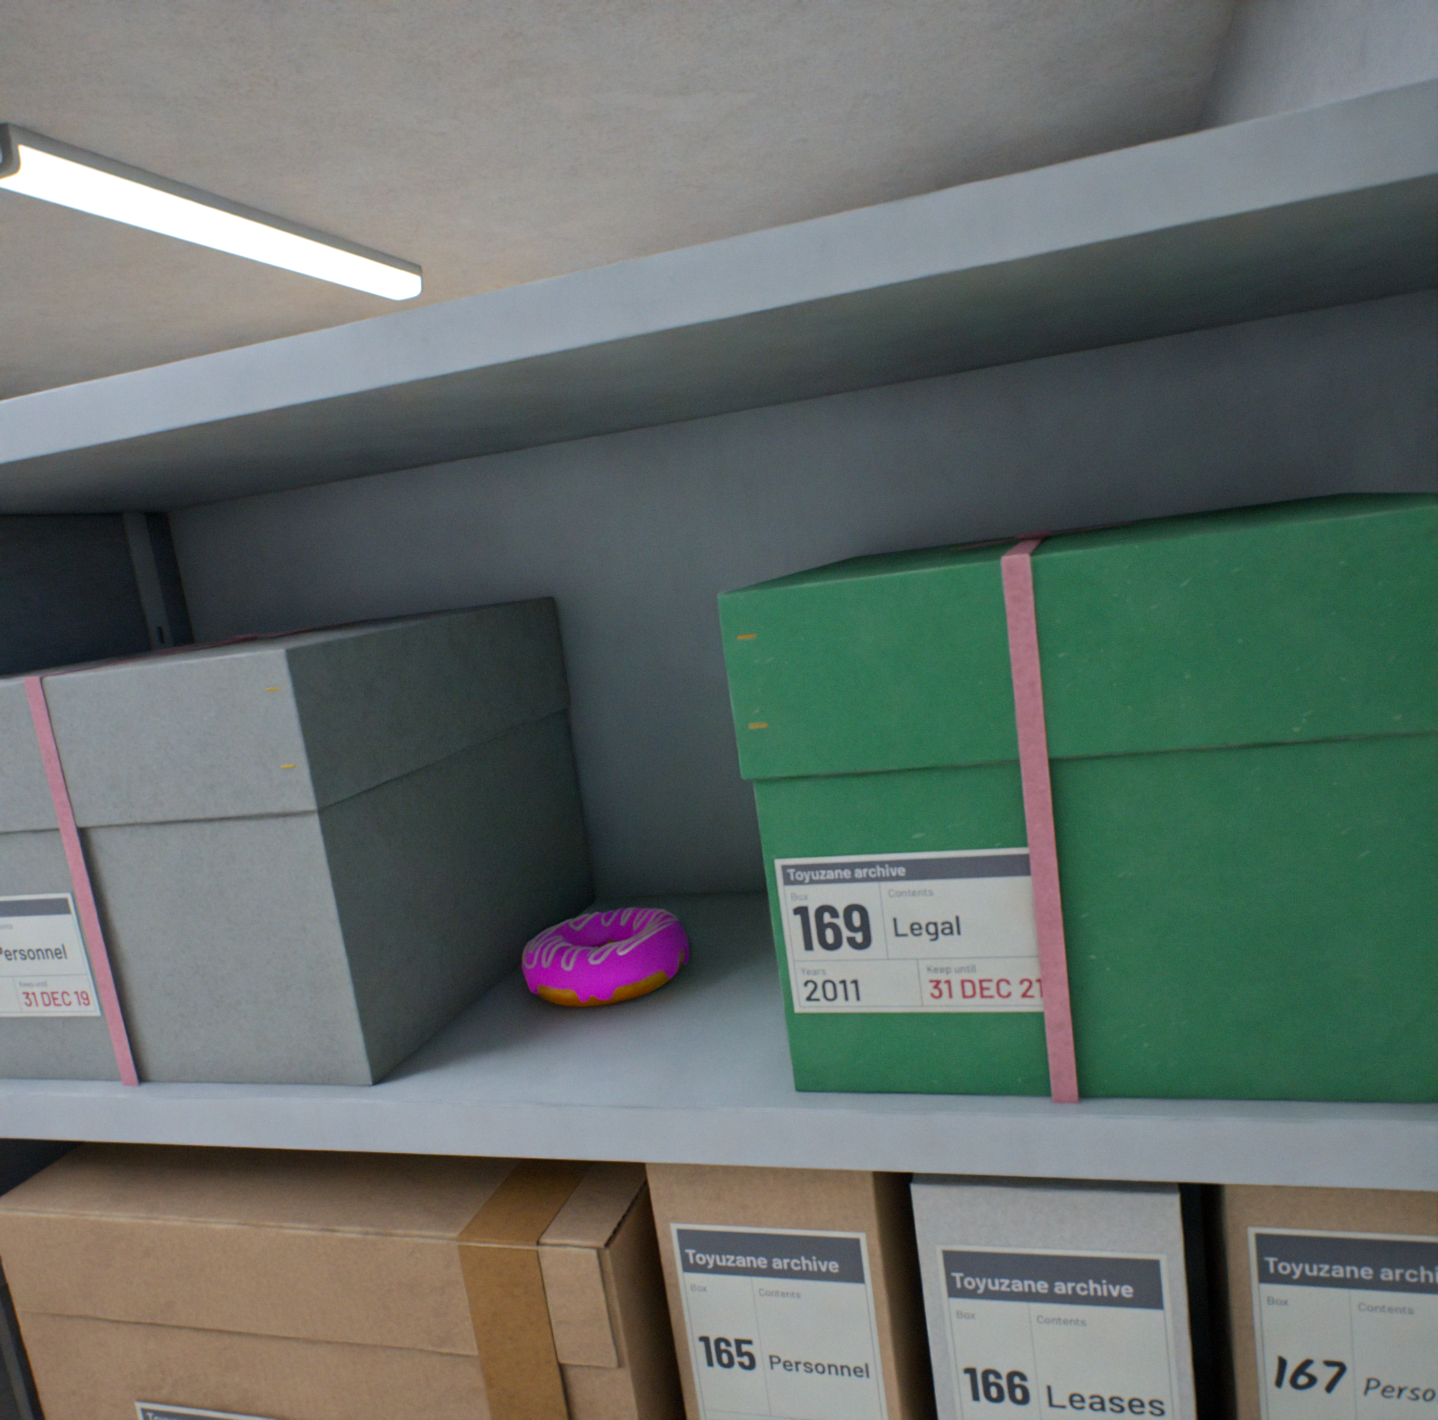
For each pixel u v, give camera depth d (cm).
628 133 219.7
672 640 85.2
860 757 50.1
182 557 96.2
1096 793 47.9
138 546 92.3
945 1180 54.8
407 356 50.7
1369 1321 52.1
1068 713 47.2
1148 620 45.5
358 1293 64.7
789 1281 59.3
